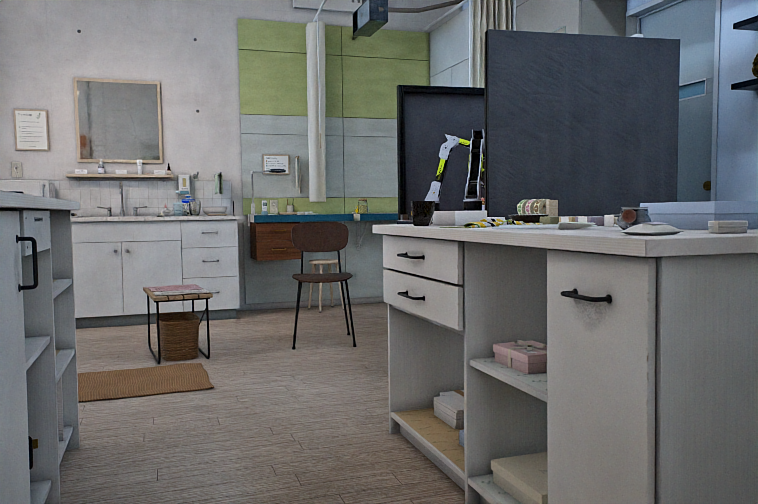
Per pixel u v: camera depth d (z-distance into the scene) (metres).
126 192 5.747
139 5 5.709
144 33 5.732
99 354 4.290
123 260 5.281
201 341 4.662
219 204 5.985
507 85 2.983
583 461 1.421
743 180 3.532
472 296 1.986
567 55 3.050
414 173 4.301
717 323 1.254
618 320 1.296
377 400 3.151
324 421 2.849
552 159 3.061
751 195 3.489
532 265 2.042
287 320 5.506
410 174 4.296
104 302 5.257
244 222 6.051
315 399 3.182
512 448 2.055
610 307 1.318
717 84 3.665
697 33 3.912
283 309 6.130
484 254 1.991
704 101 3.874
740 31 3.529
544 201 2.568
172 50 5.806
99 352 4.352
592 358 1.378
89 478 2.287
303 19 6.131
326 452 2.484
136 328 5.235
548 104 3.041
